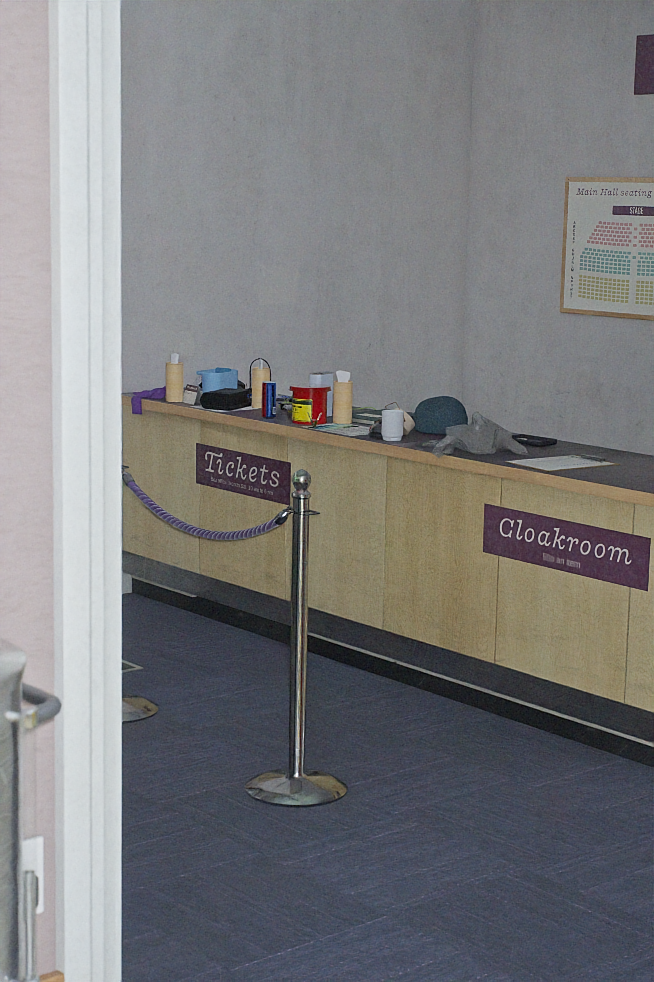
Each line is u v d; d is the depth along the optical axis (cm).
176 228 764.8
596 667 560.9
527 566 580.0
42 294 174.5
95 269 176.2
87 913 186.9
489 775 542.7
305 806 511.5
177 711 601.9
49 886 185.6
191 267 773.1
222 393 704.6
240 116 778.6
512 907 443.7
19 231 171.8
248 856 473.6
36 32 169.9
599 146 809.9
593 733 571.5
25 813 182.2
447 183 866.9
